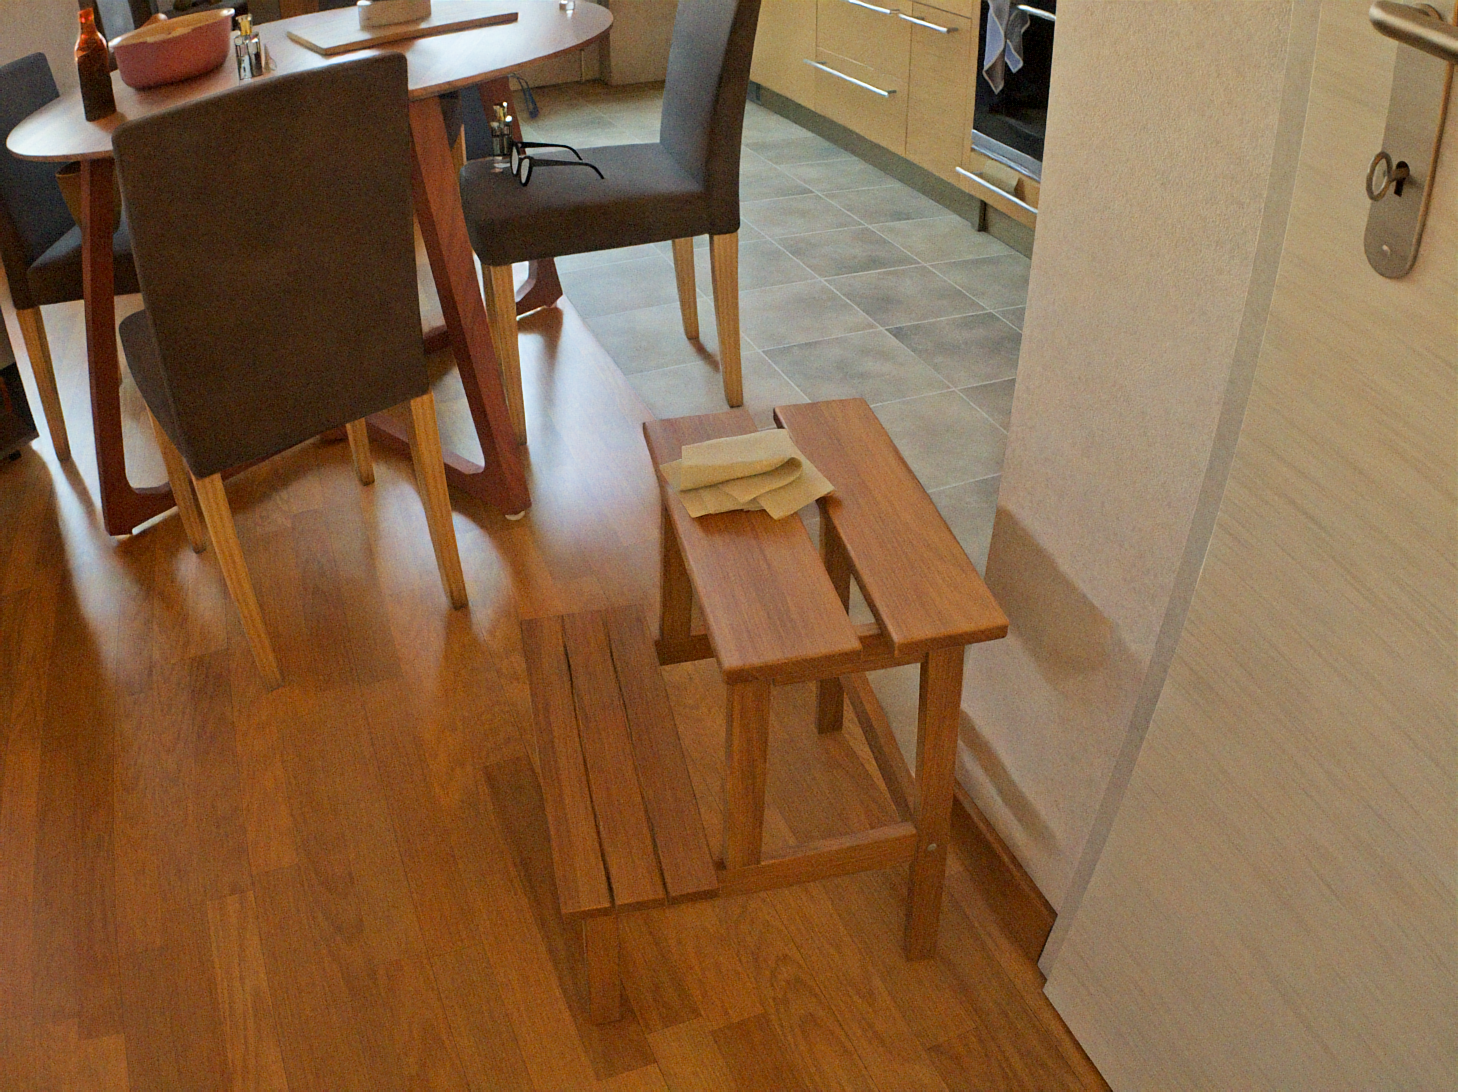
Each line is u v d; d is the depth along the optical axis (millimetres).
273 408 1323
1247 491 704
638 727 1146
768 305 2552
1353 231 553
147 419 2190
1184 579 814
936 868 1092
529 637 1259
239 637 1621
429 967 1170
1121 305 822
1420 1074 599
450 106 2466
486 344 1715
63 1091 975
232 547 1385
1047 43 2615
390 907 1235
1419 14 399
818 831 1339
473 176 1971
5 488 1986
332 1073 1048
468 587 1722
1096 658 972
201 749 1428
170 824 1316
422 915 1229
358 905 1235
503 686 1545
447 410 2172
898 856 1069
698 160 1875
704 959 1190
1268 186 625
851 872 1066
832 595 914
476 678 1557
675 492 1033
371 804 1364
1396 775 611
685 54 1911
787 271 2719
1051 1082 1044
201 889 1235
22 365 2469
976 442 2065
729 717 924
